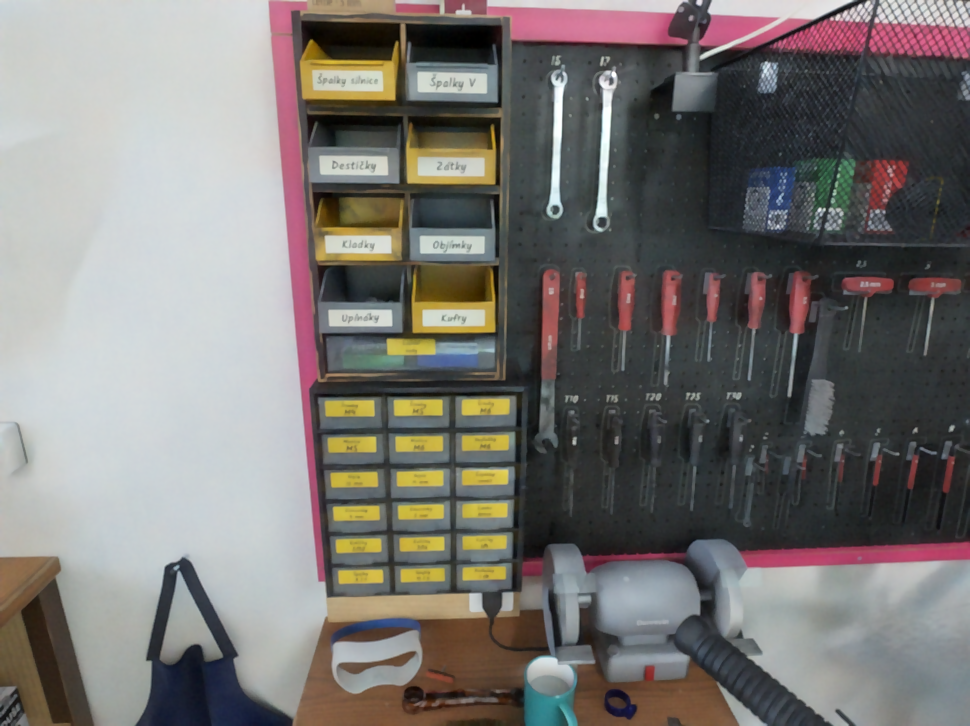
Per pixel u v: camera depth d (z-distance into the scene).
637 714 0.923
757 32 0.834
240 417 1.012
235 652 1.117
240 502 1.060
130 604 1.108
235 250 0.931
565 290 0.961
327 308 0.762
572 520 1.088
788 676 1.263
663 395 1.026
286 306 0.962
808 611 1.214
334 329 0.770
